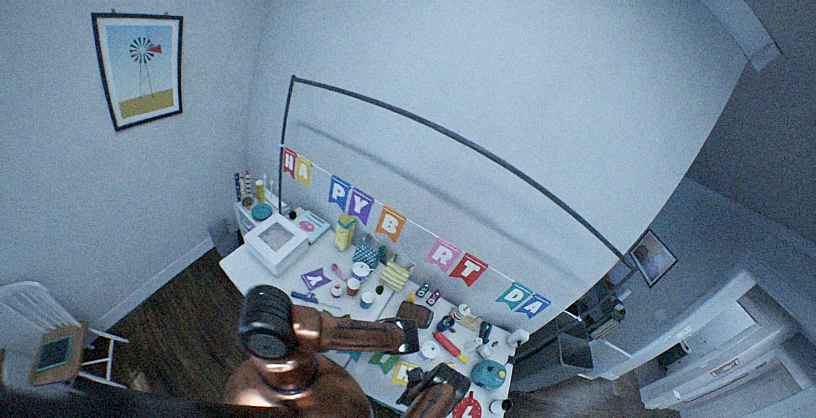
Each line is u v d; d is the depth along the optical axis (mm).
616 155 585
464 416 726
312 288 1015
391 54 760
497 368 904
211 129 994
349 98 940
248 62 944
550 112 650
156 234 792
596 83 494
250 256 974
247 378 273
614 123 531
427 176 1001
